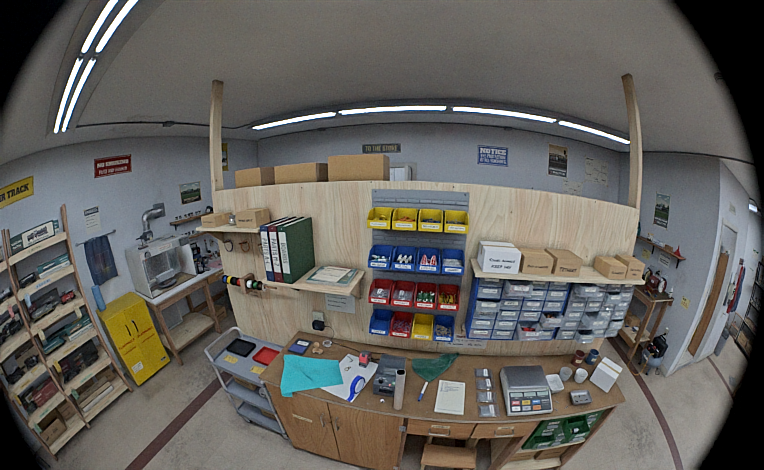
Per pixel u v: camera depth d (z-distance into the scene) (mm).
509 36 792
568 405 807
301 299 1538
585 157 2767
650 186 1820
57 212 941
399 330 1282
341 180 1357
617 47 423
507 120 2573
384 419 1021
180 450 1144
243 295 1688
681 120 502
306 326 1601
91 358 1142
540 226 1037
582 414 789
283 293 1565
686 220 1107
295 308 1576
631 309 2247
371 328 1287
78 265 1268
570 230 990
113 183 1656
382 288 1347
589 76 854
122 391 1381
